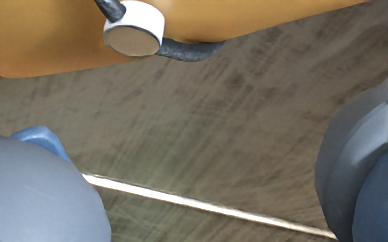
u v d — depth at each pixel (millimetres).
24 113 293
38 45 183
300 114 274
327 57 241
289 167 313
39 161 73
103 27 169
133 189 353
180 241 402
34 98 282
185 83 263
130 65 256
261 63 248
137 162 322
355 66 244
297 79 254
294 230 375
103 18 166
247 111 276
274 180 325
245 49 242
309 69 248
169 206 361
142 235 400
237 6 156
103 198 360
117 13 155
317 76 251
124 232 398
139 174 332
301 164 309
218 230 383
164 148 308
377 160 81
